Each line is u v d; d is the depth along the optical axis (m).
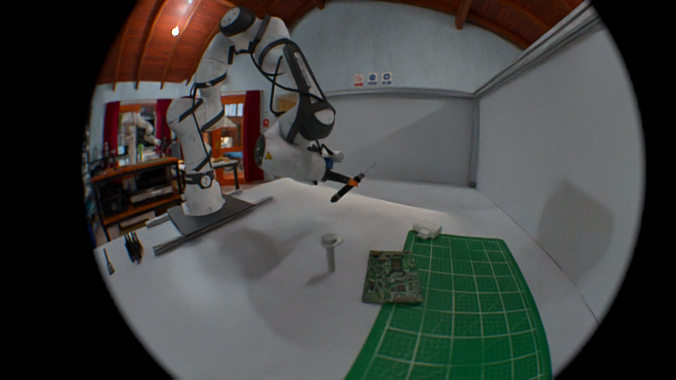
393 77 2.570
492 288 0.210
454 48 2.157
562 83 0.190
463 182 0.995
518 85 0.420
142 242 0.157
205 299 0.148
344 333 0.165
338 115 1.148
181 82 2.043
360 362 0.117
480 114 0.848
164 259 0.169
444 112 0.957
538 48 0.218
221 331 0.107
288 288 0.239
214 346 0.075
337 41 2.703
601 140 0.090
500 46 1.851
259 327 0.144
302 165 0.385
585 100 0.121
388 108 1.049
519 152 0.466
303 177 0.400
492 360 0.074
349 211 0.601
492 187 0.686
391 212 0.600
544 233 0.278
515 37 1.539
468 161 0.965
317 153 0.451
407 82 2.522
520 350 0.062
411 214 0.581
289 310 0.192
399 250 0.377
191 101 0.310
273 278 0.256
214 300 0.156
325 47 2.791
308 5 2.485
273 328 0.151
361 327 0.177
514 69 0.384
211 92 0.364
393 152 1.091
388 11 2.310
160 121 1.737
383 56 2.540
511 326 0.114
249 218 0.477
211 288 0.177
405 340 0.149
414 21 2.234
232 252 0.298
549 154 0.295
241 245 0.333
